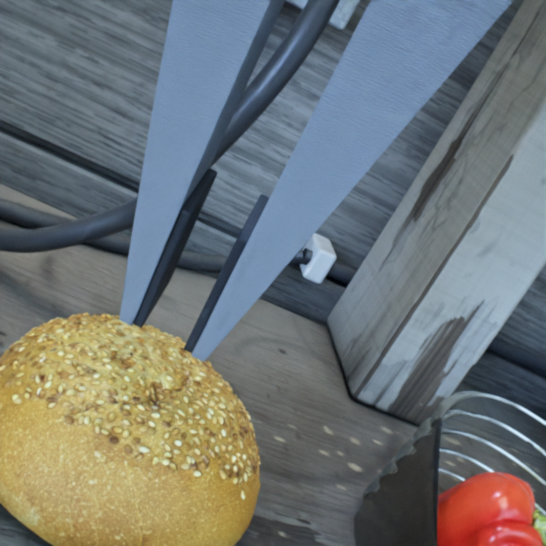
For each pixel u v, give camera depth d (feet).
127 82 1.120
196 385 0.623
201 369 0.650
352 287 1.156
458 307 0.976
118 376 0.581
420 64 0.400
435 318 0.979
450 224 0.969
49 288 0.879
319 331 1.167
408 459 0.755
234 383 0.911
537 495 1.050
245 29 0.412
